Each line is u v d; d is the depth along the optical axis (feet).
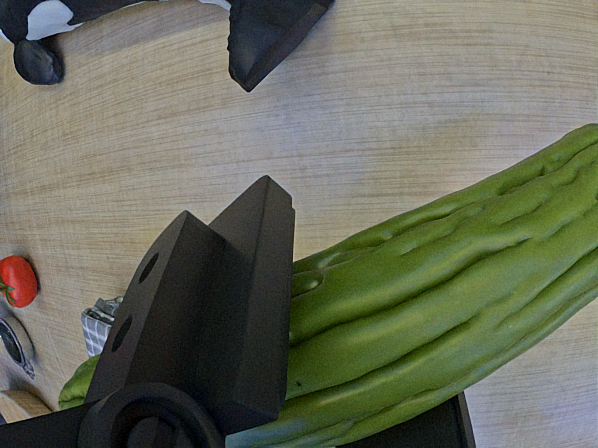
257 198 0.183
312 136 0.688
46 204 0.967
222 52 0.697
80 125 0.852
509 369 0.674
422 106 0.617
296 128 0.693
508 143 0.585
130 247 0.883
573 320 0.608
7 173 1.022
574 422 0.645
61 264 1.004
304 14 0.505
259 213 0.168
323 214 0.717
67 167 0.900
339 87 0.652
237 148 0.736
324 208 0.713
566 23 0.486
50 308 1.093
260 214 0.166
